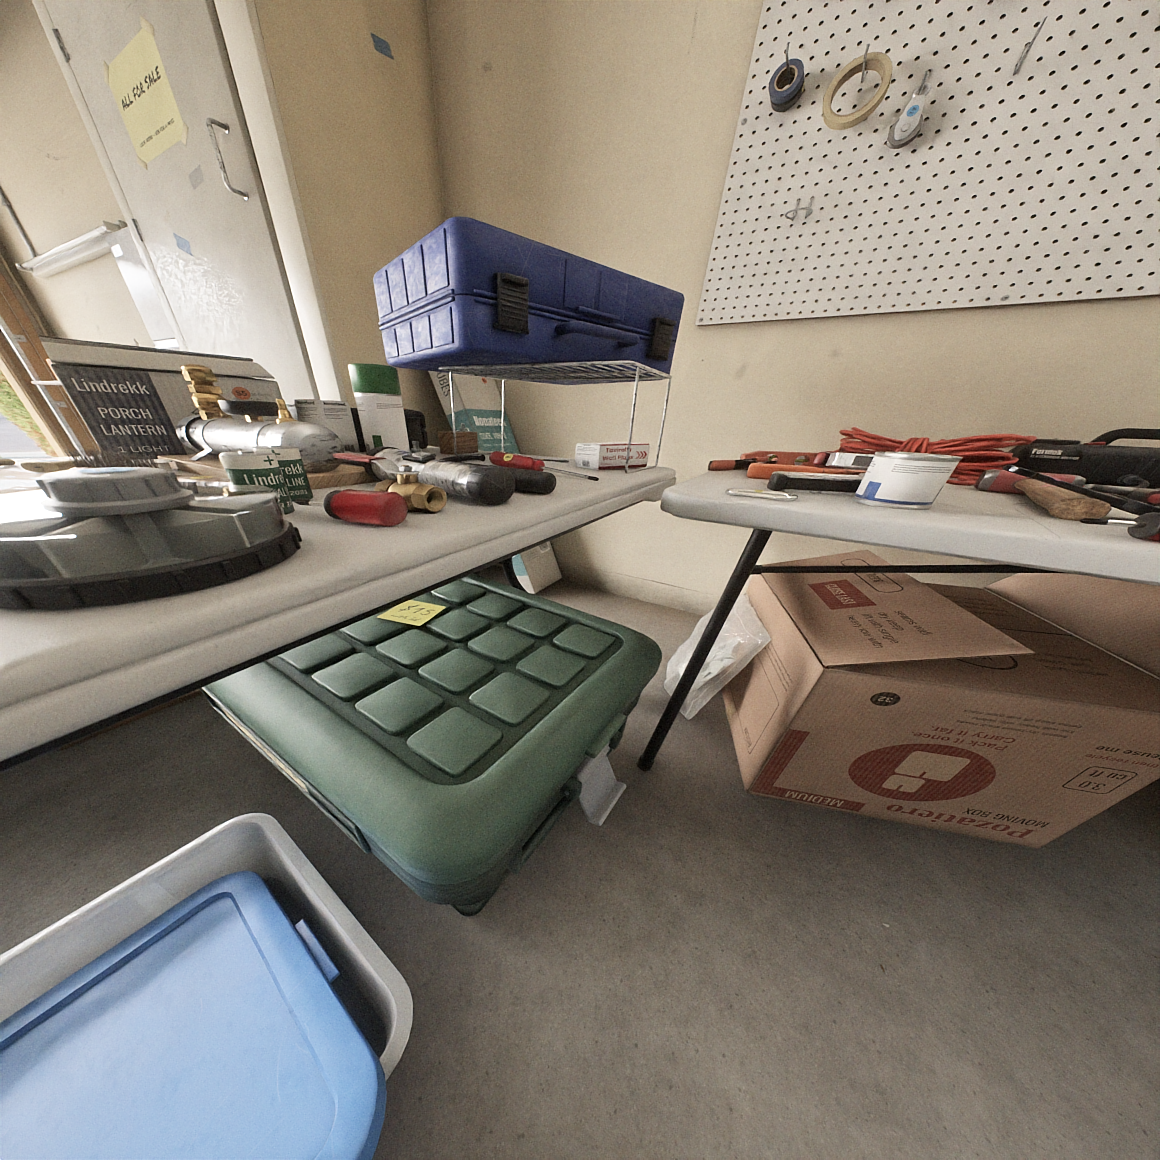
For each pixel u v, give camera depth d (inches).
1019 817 25.61
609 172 39.07
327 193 38.14
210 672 6.75
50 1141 12.82
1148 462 26.67
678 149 35.95
